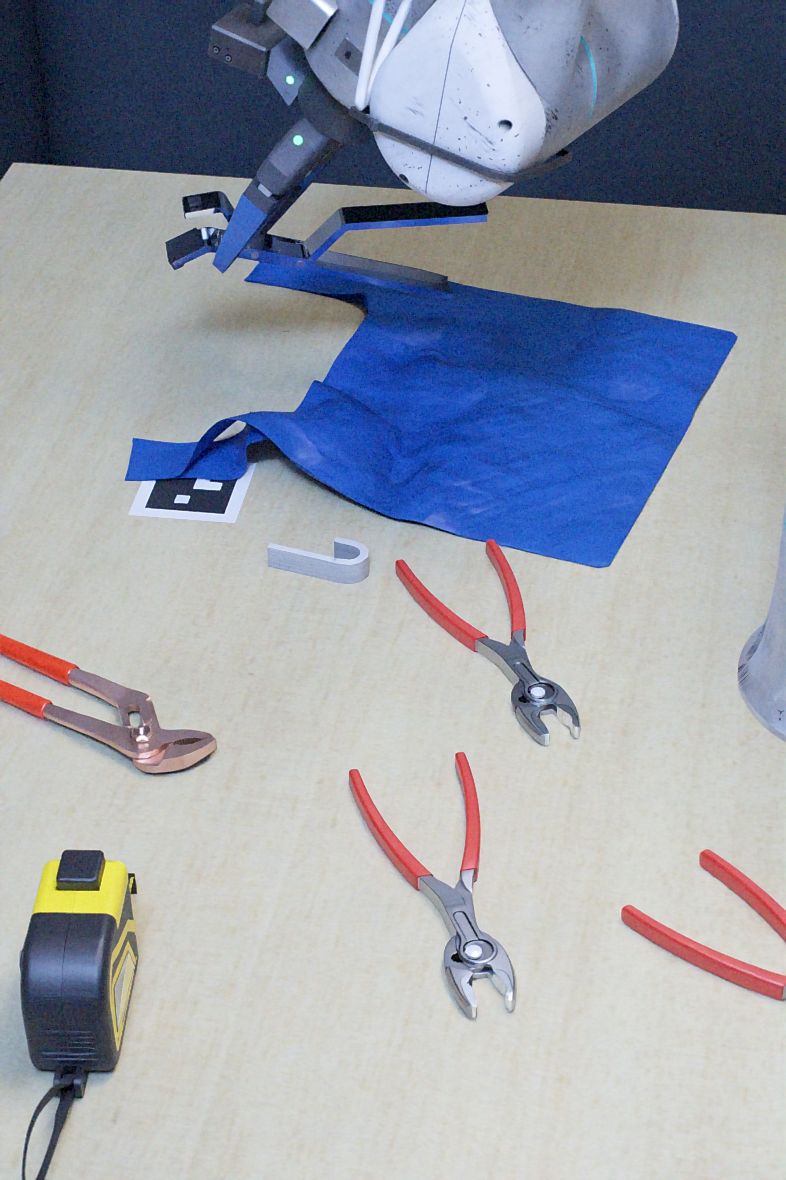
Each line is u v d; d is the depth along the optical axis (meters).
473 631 1.452
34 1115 1.078
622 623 1.475
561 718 1.395
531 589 1.506
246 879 1.291
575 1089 1.166
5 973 1.236
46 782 1.359
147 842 1.317
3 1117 1.156
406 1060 1.183
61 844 1.316
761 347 1.749
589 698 1.415
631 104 2.833
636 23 1.354
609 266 1.854
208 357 1.748
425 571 1.524
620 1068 1.176
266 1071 1.178
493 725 1.396
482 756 1.373
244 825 1.327
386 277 1.659
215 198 1.590
